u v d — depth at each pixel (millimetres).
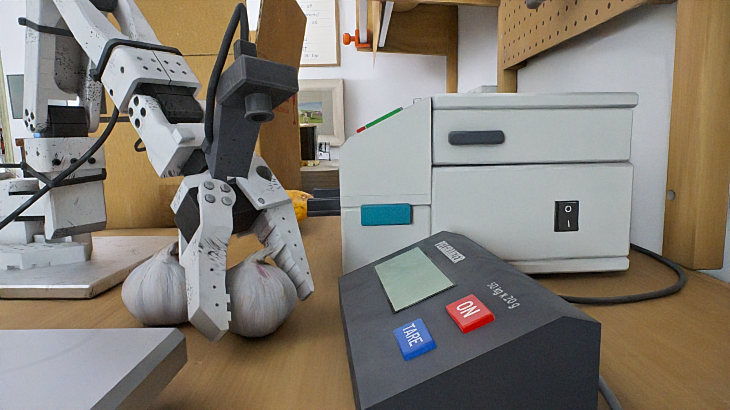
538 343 169
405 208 348
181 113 313
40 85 372
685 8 381
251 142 294
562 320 169
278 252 302
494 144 351
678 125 393
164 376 186
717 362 232
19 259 393
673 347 250
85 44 327
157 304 277
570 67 659
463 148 351
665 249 414
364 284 287
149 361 179
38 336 201
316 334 277
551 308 177
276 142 712
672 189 402
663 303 314
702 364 231
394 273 282
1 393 155
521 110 350
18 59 4051
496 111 348
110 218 631
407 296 241
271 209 304
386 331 215
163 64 324
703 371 224
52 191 390
